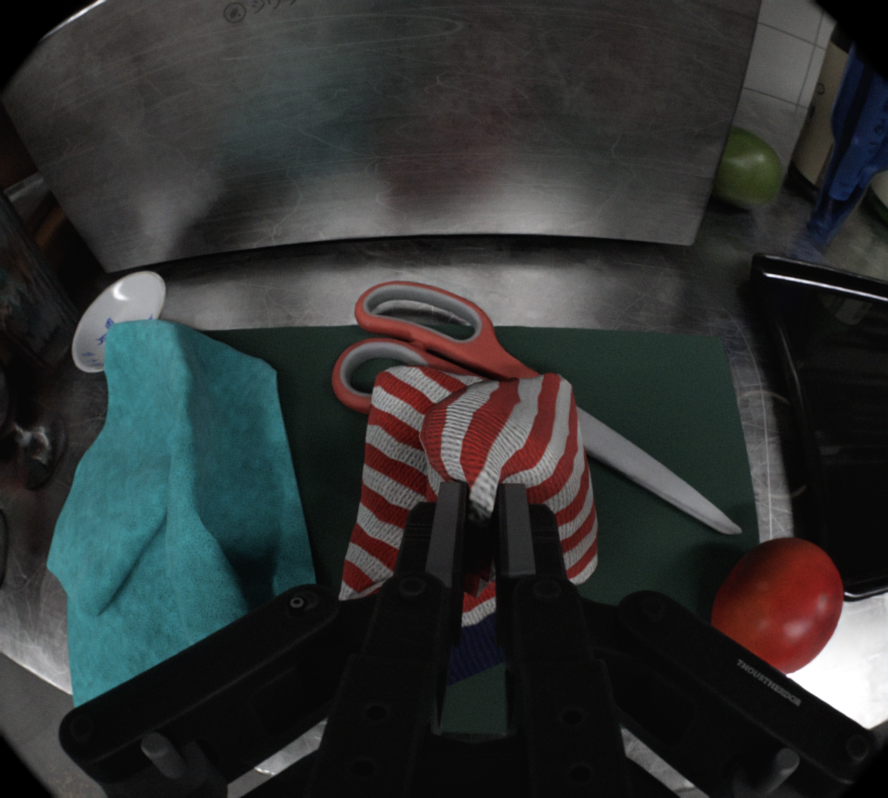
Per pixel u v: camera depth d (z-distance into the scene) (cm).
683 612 7.5
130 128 18.9
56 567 19.6
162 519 20.0
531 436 13.6
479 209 25.1
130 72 15.8
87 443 23.7
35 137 17.4
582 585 18.5
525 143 21.1
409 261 27.9
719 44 14.3
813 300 24.6
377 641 7.3
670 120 18.7
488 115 19.9
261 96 18.6
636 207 23.9
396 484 18.2
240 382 23.7
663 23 14.2
